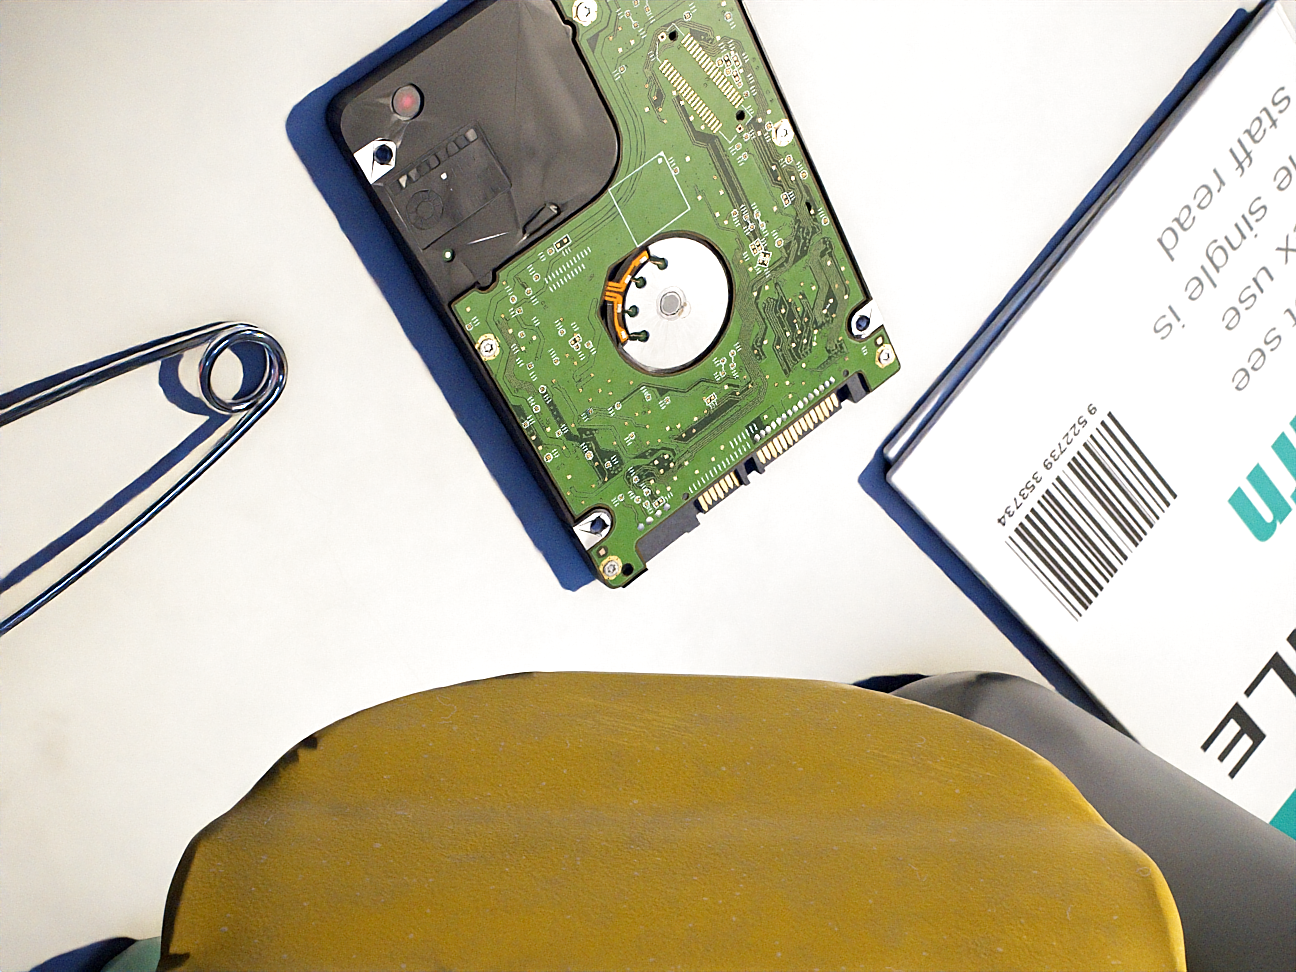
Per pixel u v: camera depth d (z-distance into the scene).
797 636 0.394
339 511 0.333
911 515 0.398
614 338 0.341
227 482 0.321
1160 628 0.439
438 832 0.184
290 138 0.306
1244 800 0.477
